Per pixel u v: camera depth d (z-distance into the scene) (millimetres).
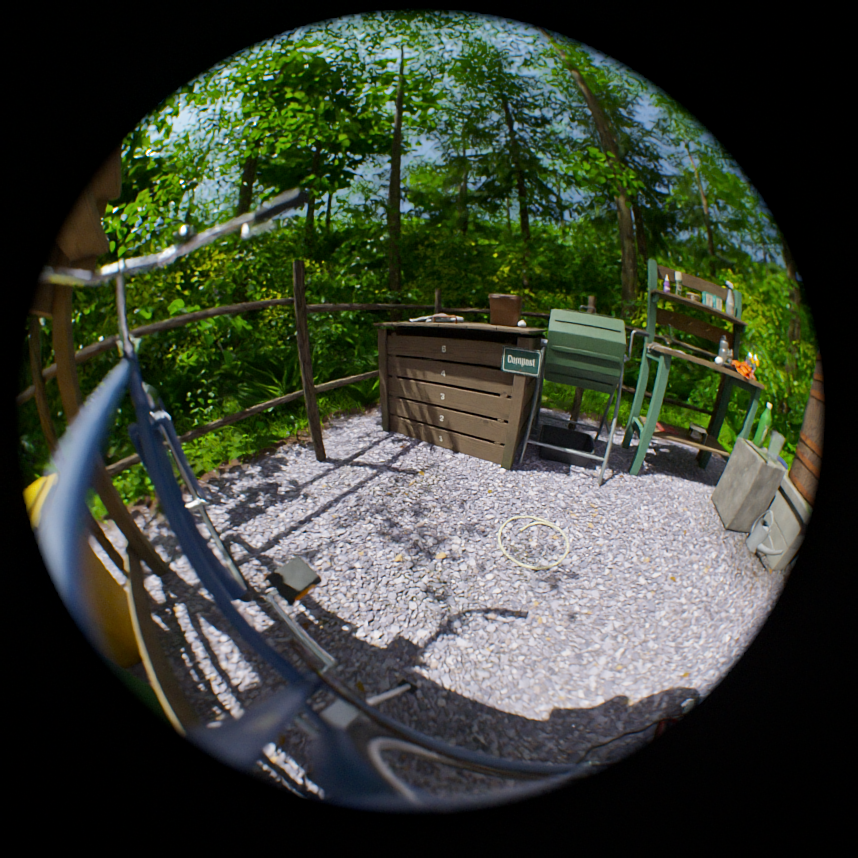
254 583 619
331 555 817
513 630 519
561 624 497
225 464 1303
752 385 503
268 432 1684
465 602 638
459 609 623
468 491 1207
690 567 468
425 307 2086
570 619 504
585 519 926
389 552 854
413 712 293
